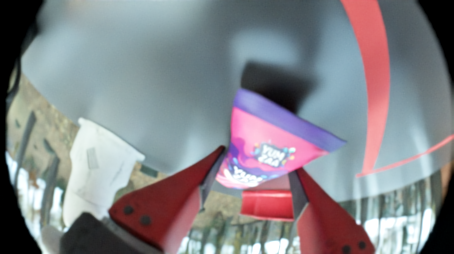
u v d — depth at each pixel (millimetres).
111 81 84
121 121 148
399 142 73
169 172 404
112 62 68
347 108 67
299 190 72
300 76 60
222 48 56
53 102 176
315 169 160
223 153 112
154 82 81
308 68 55
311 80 60
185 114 106
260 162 80
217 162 95
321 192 63
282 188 294
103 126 189
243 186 146
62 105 169
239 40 51
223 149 112
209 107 94
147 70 72
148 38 54
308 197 61
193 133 132
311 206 54
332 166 144
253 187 329
